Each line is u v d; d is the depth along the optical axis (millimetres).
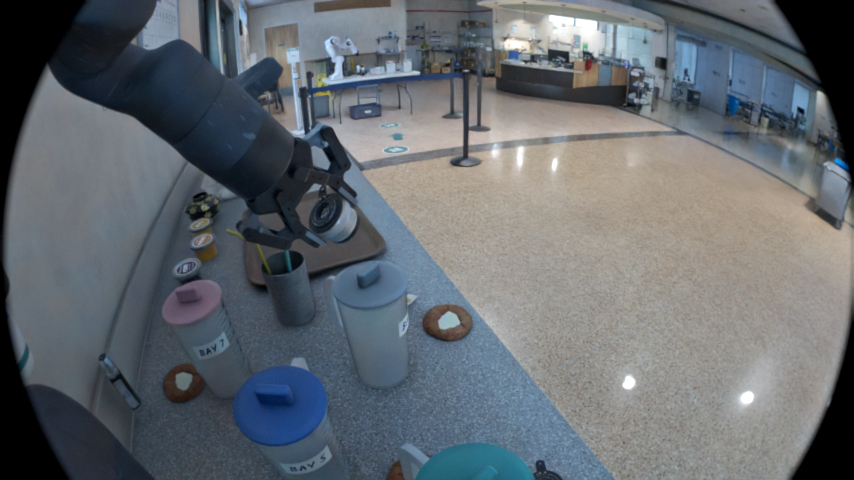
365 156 4334
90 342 402
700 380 1485
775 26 4850
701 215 3020
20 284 244
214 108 231
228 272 807
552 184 3539
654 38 9666
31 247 280
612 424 1376
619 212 3040
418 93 8272
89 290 437
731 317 1831
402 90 8781
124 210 644
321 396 334
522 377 556
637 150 4706
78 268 411
